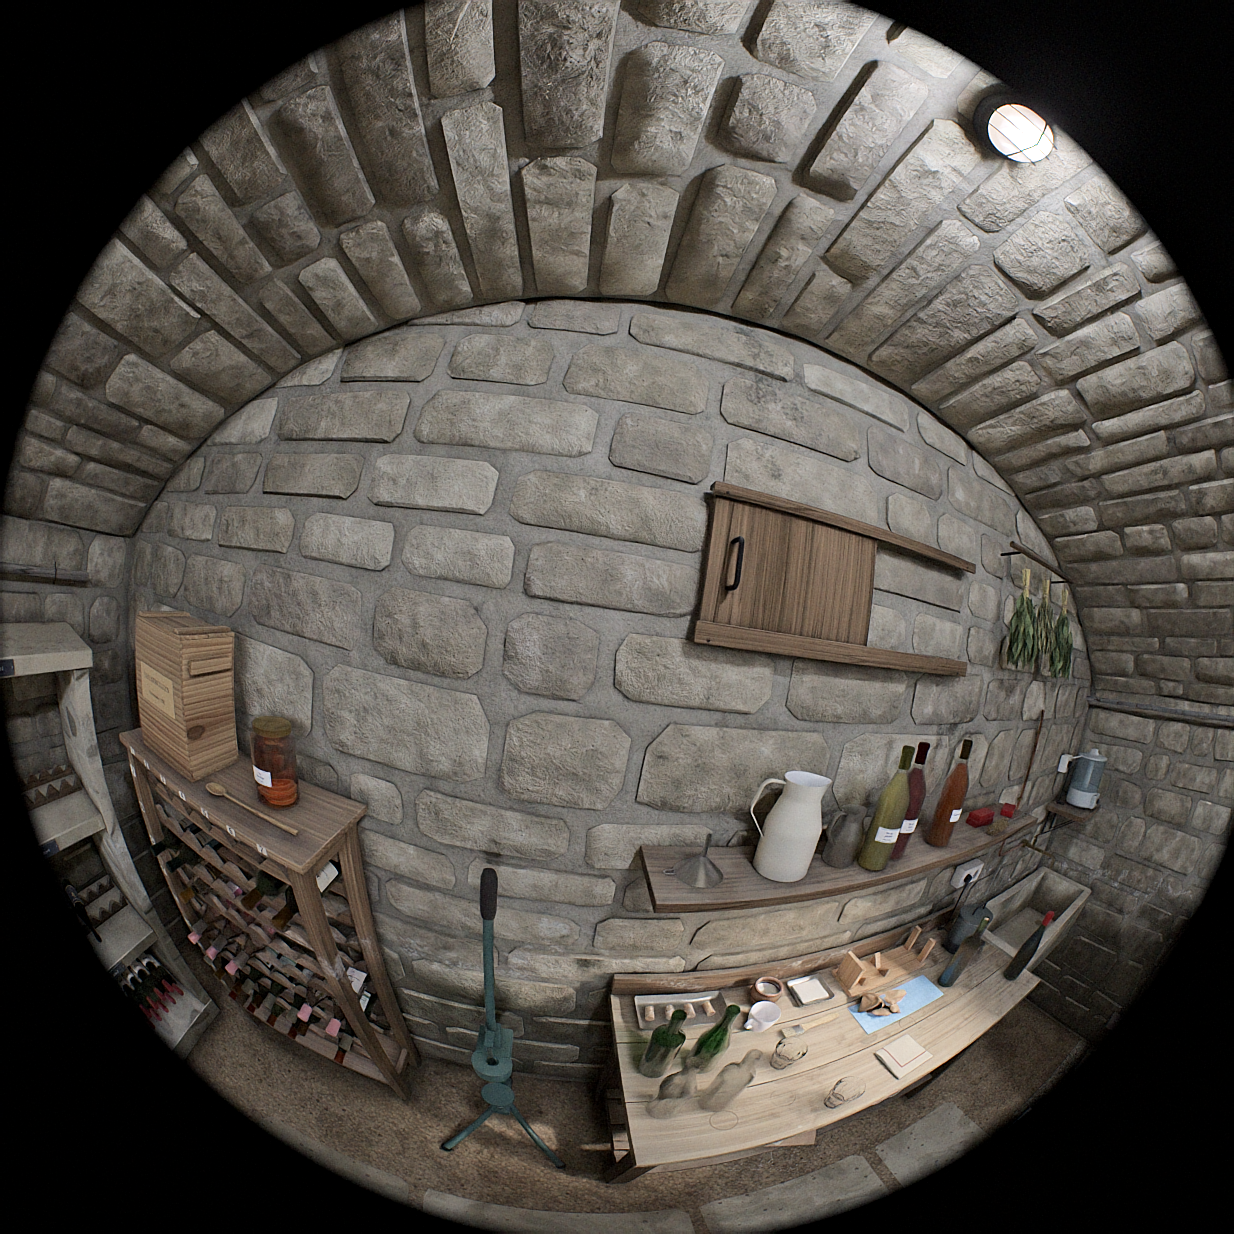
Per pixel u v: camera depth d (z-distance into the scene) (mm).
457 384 802
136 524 594
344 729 750
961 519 976
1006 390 660
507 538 809
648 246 630
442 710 782
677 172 419
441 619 784
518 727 799
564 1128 496
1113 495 589
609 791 822
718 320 881
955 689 948
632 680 830
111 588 512
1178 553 375
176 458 603
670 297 805
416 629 775
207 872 449
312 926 444
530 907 810
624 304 851
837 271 607
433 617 783
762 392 869
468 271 653
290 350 630
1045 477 816
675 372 850
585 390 828
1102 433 478
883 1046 438
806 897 643
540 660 805
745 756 856
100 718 405
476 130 269
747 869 742
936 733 956
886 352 799
